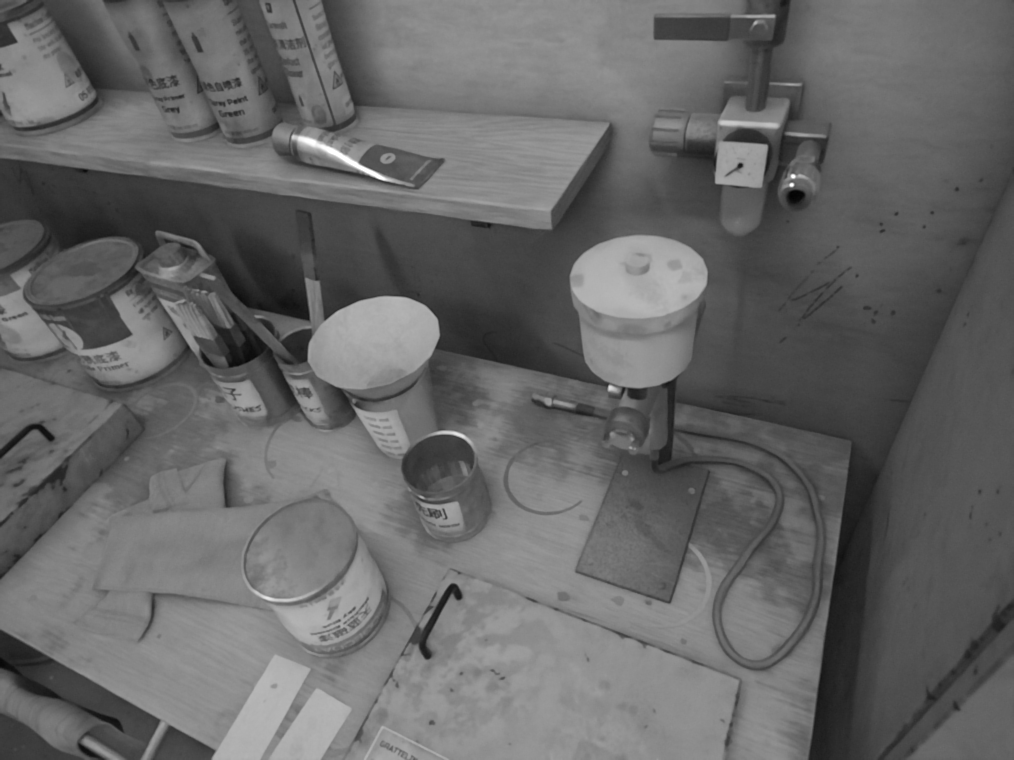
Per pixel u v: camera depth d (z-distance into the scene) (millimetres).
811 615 629
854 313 663
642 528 721
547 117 651
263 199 917
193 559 765
